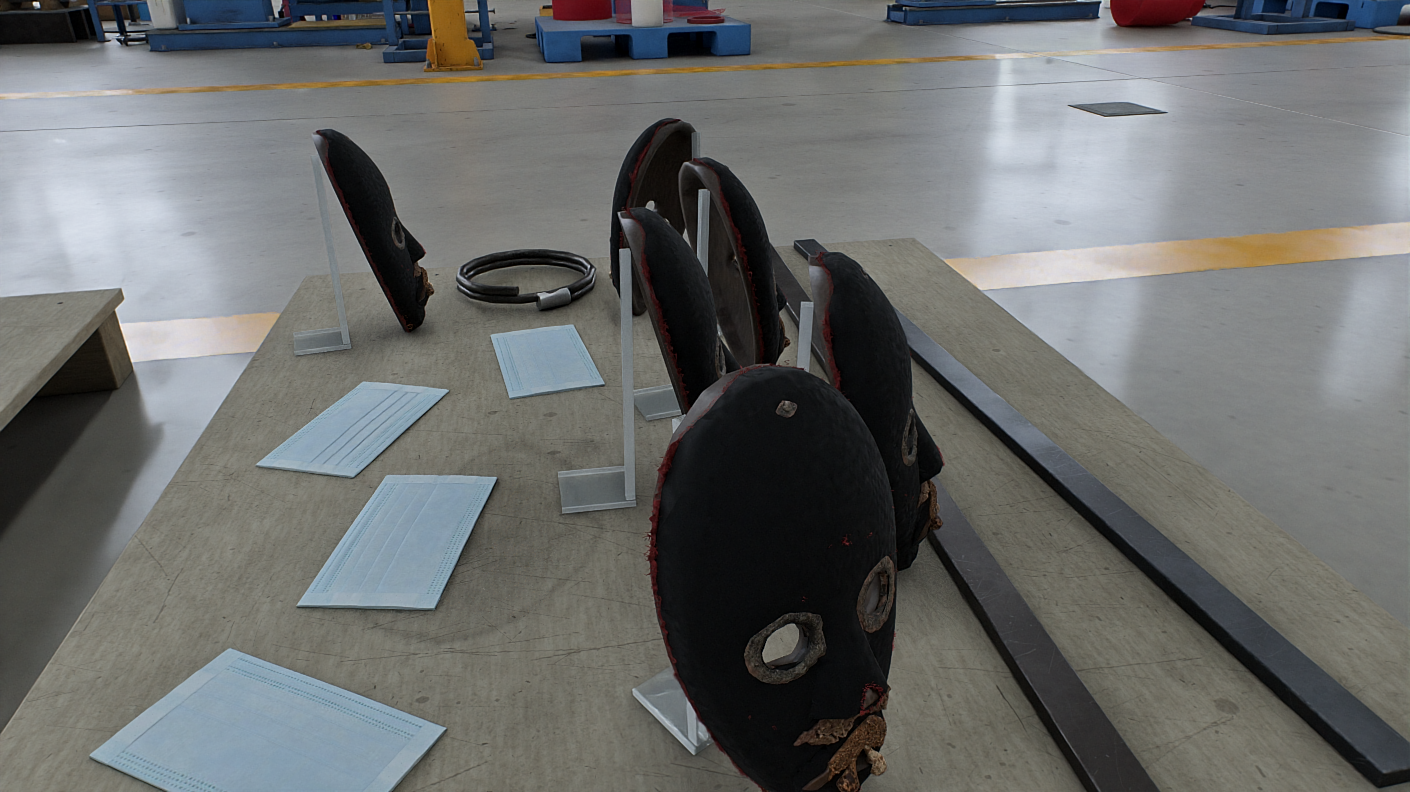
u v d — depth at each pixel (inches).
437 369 39.98
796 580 16.51
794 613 16.73
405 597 26.06
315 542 28.71
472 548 28.29
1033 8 235.30
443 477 31.80
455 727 21.92
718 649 16.55
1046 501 30.10
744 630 16.48
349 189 38.21
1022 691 22.67
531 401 37.11
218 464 33.06
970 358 40.13
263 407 37.00
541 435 34.58
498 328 44.03
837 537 16.79
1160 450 32.90
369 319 45.31
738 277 37.12
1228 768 20.55
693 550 16.13
